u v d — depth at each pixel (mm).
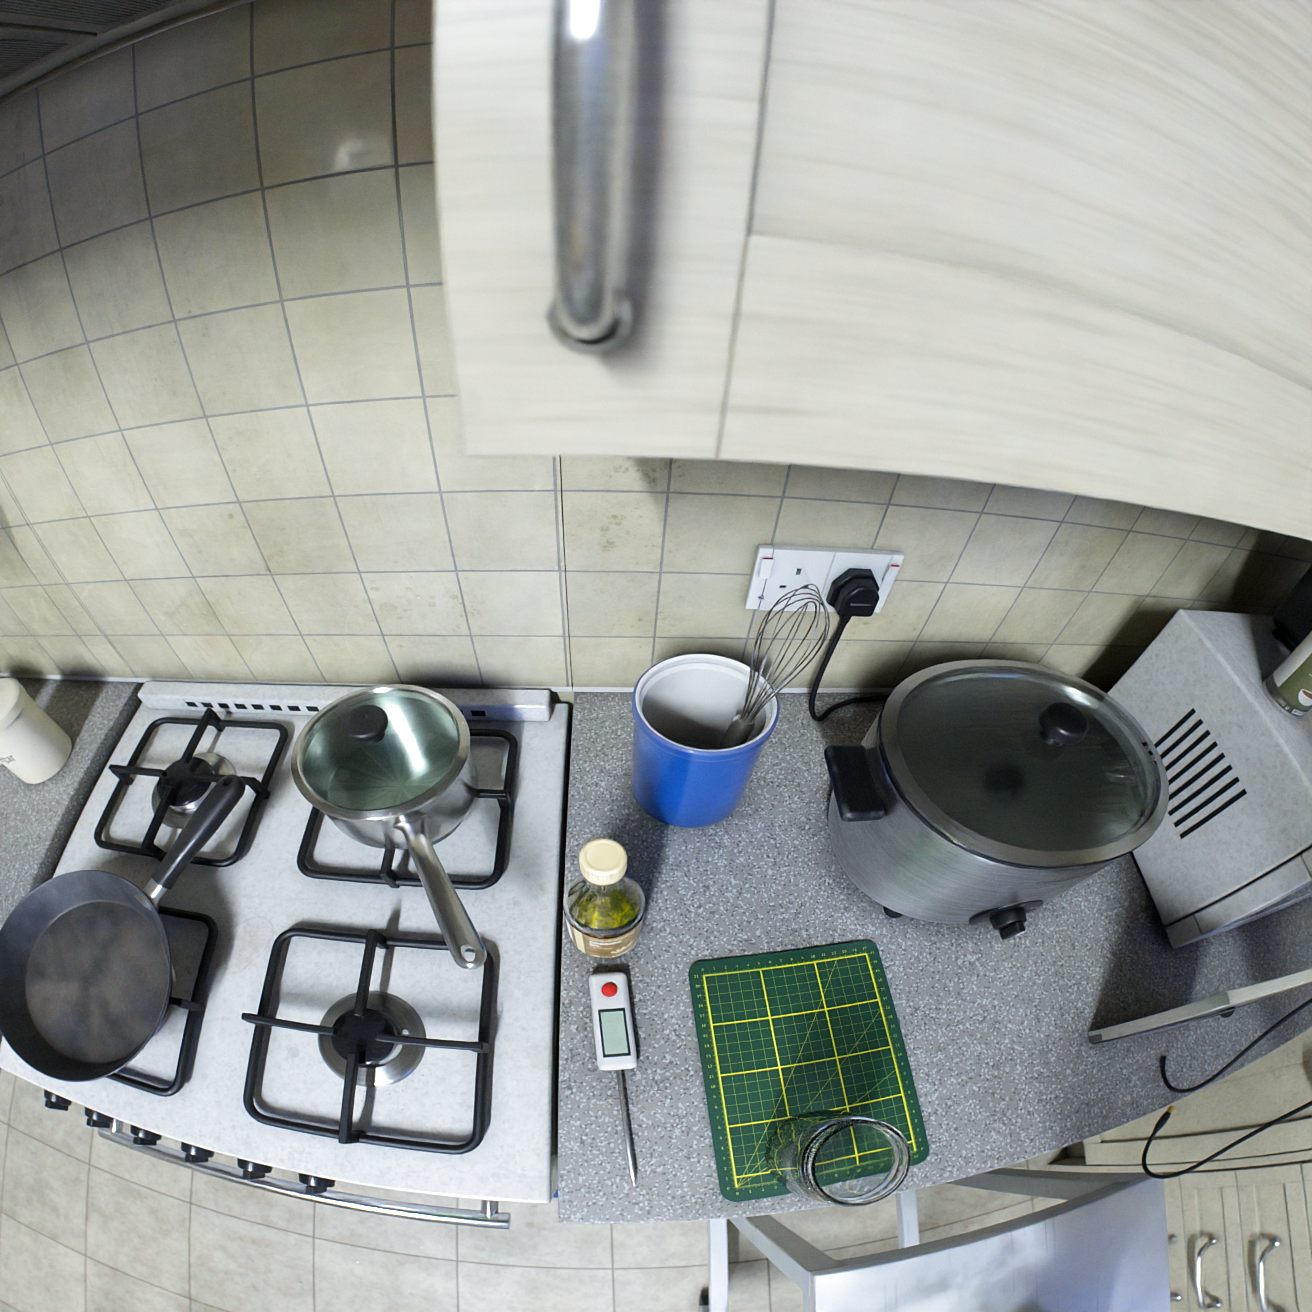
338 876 542
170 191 271
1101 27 59
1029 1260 273
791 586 599
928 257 124
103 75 170
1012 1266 272
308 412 439
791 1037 442
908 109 93
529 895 560
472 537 552
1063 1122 357
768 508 535
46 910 420
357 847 584
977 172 104
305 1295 589
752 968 491
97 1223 564
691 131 97
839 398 151
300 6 176
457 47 77
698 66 84
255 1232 688
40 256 276
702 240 118
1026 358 138
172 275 325
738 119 94
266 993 443
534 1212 838
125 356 370
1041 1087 388
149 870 530
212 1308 489
